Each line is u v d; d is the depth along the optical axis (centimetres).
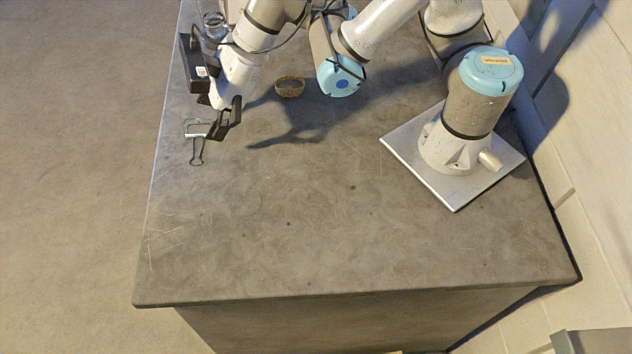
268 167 77.1
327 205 73.0
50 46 204.9
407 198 74.1
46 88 189.8
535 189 75.5
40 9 220.1
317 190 74.6
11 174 164.8
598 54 62.7
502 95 60.9
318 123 82.9
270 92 87.2
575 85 67.9
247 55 65.3
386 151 79.5
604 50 61.5
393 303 77.4
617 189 60.1
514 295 78.2
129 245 149.6
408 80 89.8
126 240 150.6
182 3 102.7
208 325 82.2
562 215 72.6
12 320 135.0
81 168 166.9
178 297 63.9
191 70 62.3
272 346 103.0
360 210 72.6
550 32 73.7
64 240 150.2
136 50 204.4
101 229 152.8
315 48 59.7
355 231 70.4
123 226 153.6
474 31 66.2
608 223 62.1
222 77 66.8
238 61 63.9
